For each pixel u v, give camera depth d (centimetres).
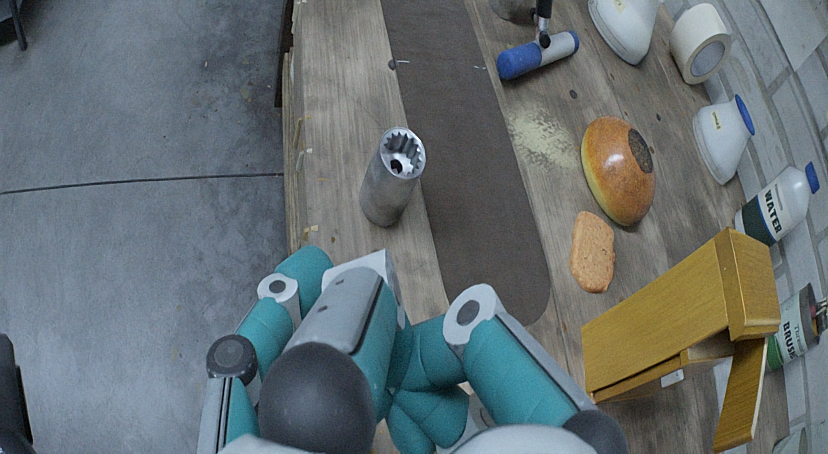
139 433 79.9
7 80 85.3
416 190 29.1
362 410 5.9
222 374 11.3
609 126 35.1
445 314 12.4
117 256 92.2
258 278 107.3
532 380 8.6
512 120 35.2
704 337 18.9
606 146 34.3
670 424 30.5
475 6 39.5
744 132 43.8
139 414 81.6
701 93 58.5
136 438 79.0
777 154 47.7
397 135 24.7
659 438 29.5
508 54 34.5
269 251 111.0
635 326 24.7
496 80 36.3
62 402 71.0
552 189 34.1
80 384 75.8
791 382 43.0
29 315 72.6
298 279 15.5
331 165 27.5
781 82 45.2
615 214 34.8
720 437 18.1
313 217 25.7
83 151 95.8
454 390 13.1
